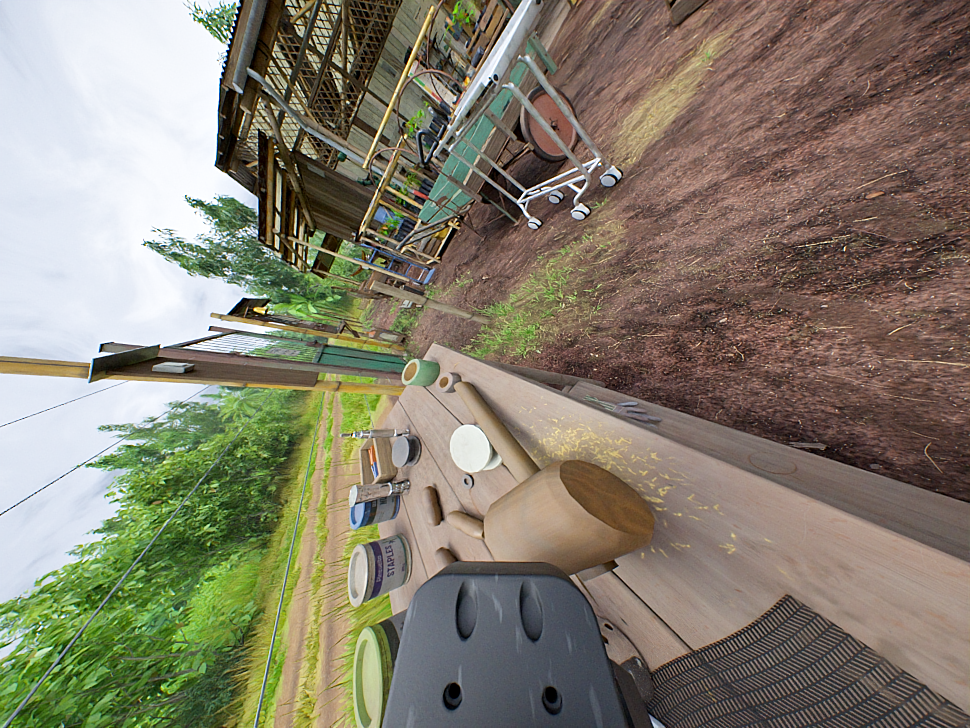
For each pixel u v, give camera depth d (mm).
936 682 85
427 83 3023
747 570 124
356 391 1245
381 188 3012
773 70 943
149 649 4530
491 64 940
